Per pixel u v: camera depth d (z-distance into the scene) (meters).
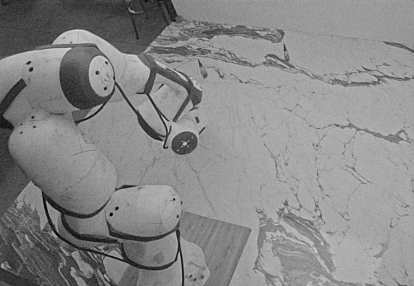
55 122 0.529
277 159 1.213
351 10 1.546
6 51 3.223
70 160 0.540
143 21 3.425
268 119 1.337
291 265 0.969
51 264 0.978
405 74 1.473
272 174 1.173
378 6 1.499
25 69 0.508
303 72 1.507
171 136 0.903
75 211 0.594
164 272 0.836
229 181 1.160
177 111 0.928
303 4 1.584
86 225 0.638
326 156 1.214
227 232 1.028
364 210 1.074
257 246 1.009
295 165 1.194
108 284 0.940
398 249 0.988
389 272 0.946
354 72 1.494
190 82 0.927
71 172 0.545
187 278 0.893
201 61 1.587
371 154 1.212
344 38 1.655
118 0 3.744
